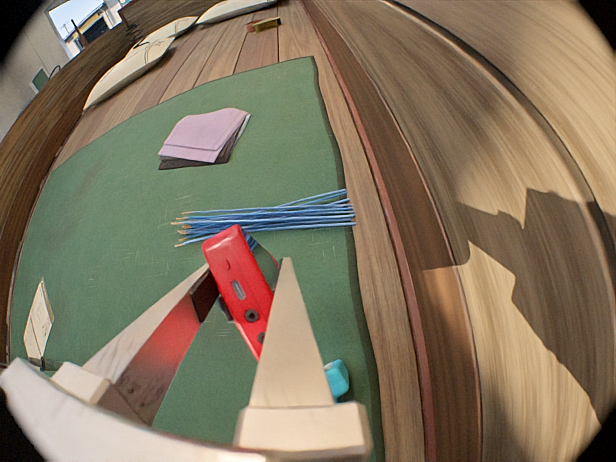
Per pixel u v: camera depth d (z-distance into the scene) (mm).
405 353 271
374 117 328
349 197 384
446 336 189
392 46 183
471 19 71
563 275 59
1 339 292
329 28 481
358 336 290
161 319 72
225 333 314
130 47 1327
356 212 370
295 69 599
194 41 1022
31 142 593
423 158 196
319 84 545
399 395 247
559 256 62
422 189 214
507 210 97
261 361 54
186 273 365
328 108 493
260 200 404
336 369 169
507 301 101
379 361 272
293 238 364
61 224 510
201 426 251
